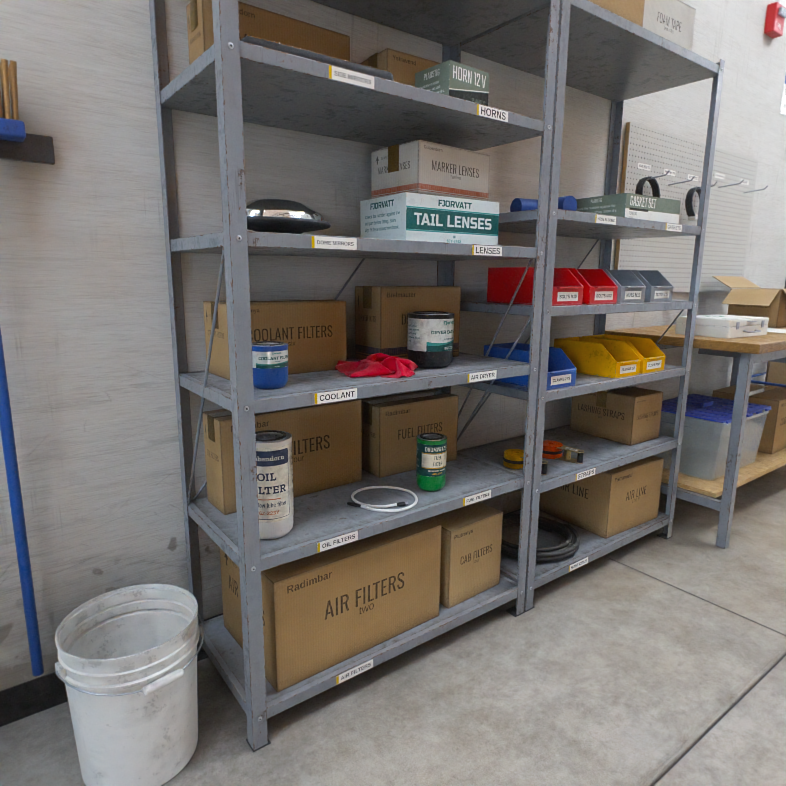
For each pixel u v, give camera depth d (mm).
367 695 1592
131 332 1507
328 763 1369
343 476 1795
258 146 1630
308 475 1713
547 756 1395
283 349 1358
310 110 1469
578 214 1824
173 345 1562
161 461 1610
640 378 2214
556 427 2679
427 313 1672
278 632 1429
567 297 1892
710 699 1589
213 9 1099
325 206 1788
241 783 1313
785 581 2216
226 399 1290
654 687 1634
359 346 1869
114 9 1367
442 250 1508
